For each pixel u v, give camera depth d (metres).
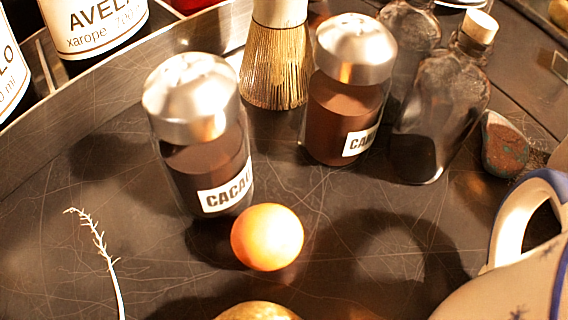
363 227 0.169
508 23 0.330
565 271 0.059
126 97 0.198
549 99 0.249
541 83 0.262
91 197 0.168
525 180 0.118
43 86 0.214
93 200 0.167
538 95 0.249
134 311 0.135
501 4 0.365
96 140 0.191
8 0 0.196
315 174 0.186
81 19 0.153
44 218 0.156
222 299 0.144
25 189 0.165
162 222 0.164
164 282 0.146
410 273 0.155
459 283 0.151
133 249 0.153
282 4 0.160
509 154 0.190
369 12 0.293
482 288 0.098
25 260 0.139
